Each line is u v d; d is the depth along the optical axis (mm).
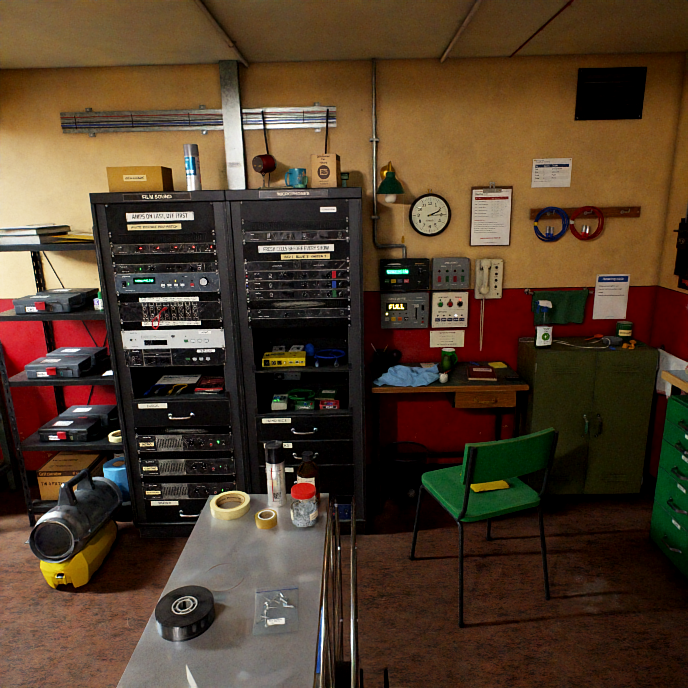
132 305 2484
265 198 2347
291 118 2811
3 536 2849
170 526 2766
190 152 2365
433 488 2336
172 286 2460
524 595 2346
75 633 2191
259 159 2630
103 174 2900
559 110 2805
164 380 2866
